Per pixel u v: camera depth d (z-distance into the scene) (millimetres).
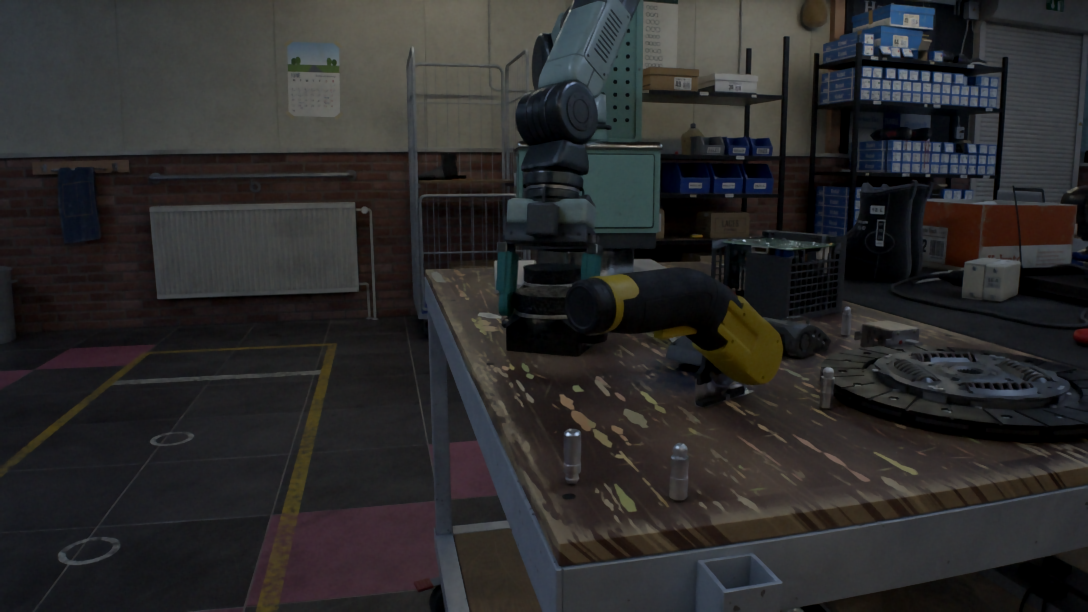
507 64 4857
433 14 5016
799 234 1131
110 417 2999
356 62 4954
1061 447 546
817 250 1063
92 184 4484
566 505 463
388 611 1684
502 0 5107
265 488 2345
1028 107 6272
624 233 1333
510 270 855
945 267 1666
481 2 5076
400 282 5145
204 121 4791
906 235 1451
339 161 4904
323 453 2653
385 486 2378
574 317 527
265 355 4075
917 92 5090
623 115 1481
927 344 895
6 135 4507
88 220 4518
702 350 622
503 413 642
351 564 1891
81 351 4126
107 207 4607
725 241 1114
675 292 555
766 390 708
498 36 5145
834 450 552
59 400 3211
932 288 1405
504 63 5189
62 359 3939
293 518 2142
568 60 848
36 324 4621
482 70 5162
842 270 1091
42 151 4578
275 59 4830
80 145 4630
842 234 5284
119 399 3245
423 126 5136
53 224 4542
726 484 494
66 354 4052
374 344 4351
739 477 505
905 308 1193
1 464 2467
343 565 1885
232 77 4784
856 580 470
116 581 1767
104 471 2443
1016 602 1367
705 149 4799
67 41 4499
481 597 1414
